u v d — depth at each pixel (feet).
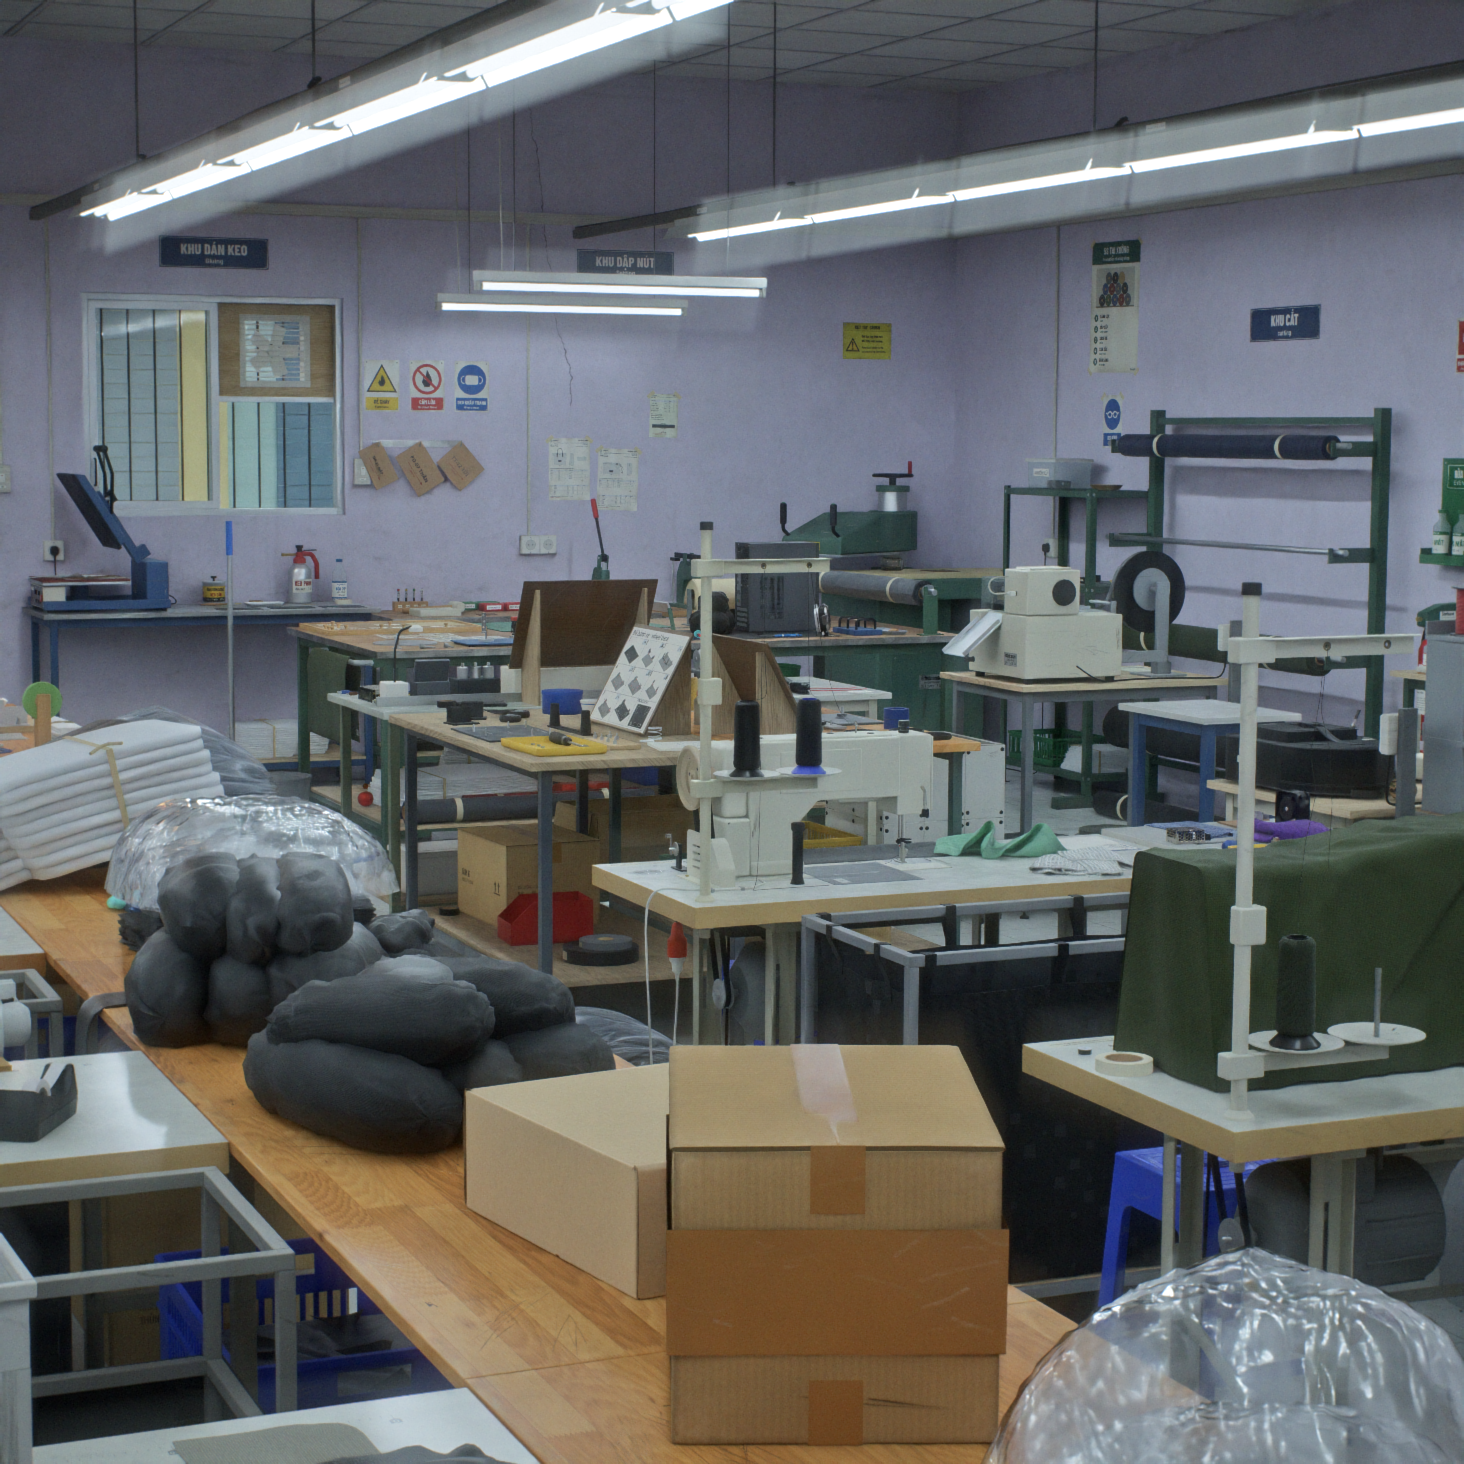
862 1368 7.964
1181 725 27.735
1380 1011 12.615
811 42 39.899
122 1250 15.891
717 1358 7.954
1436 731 20.399
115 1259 15.880
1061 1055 13.010
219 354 41.578
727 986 17.798
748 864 18.118
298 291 41.678
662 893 17.503
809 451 45.296
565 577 43.837
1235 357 38.584
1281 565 37.758
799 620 36.268
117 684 41.200
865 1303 7.935
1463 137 33.870
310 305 42.051
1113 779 40.797
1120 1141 16.575
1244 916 11.692
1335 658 35.012
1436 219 34.409
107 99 40.278
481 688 28.297
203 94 40.819
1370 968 12.593
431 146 42.264
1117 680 31.091
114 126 40.356
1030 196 43.662
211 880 13.140
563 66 42.671
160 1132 11.506
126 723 18.341
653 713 25.158
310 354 42.128
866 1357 7.960
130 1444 7.974
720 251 44.318
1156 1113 12.155
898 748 18.496
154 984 13.040
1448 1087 12.412
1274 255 37.628
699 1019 18.650
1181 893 12.471
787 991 17.652
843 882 17.954
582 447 43.725
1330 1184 12.214
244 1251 11.959
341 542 42.336
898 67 42.593
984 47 40.328
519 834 26.669
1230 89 38.443
